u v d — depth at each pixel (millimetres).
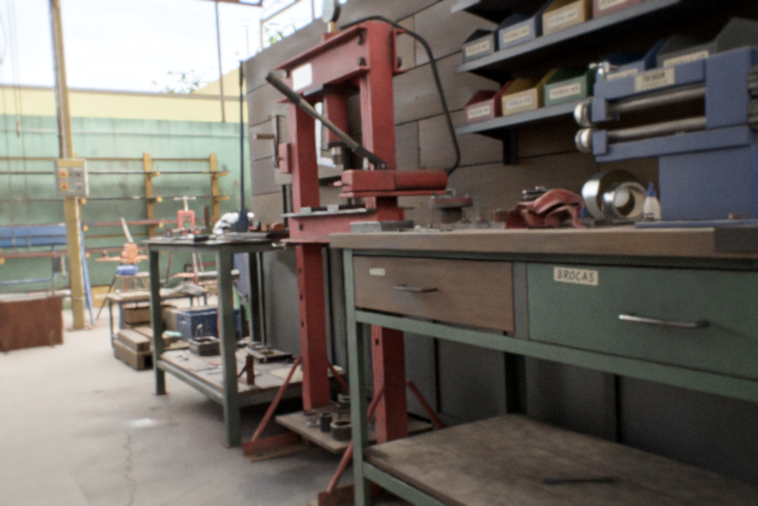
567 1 1939
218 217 9801
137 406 3727
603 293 1229
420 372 2933
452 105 2593
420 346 2920
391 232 1821
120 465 2813
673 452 1928
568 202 1446
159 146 9459
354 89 2600
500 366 2503
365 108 2380
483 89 2442
